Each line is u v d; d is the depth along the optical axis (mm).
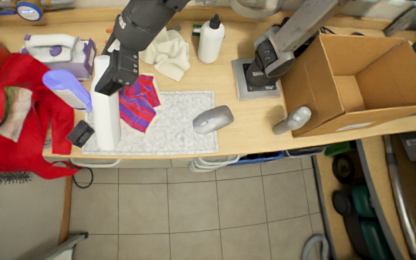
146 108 581
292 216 1264
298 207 1292
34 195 884
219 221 1227
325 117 459
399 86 540
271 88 650
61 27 701
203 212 1244
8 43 653
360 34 819
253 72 605
